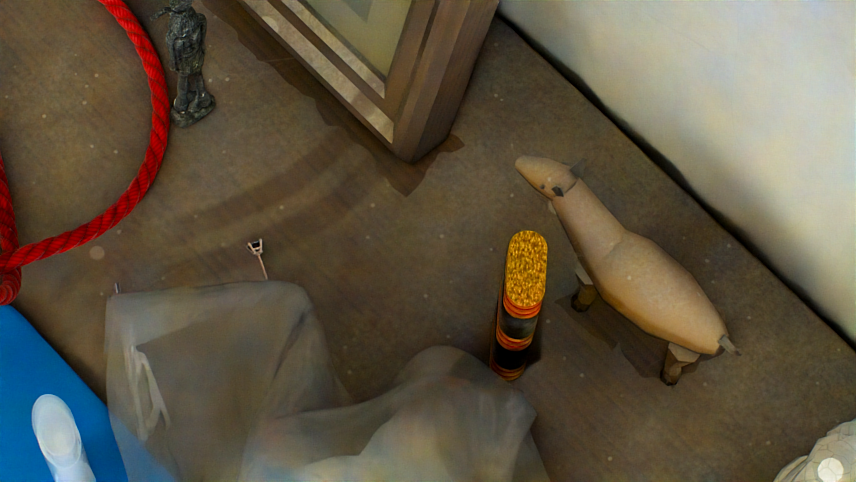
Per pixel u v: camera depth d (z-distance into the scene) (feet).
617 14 2.363
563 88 2.528
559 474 2.345
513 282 2.182
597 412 2.375
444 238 2.447
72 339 2.381
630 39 2.379
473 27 2.275
